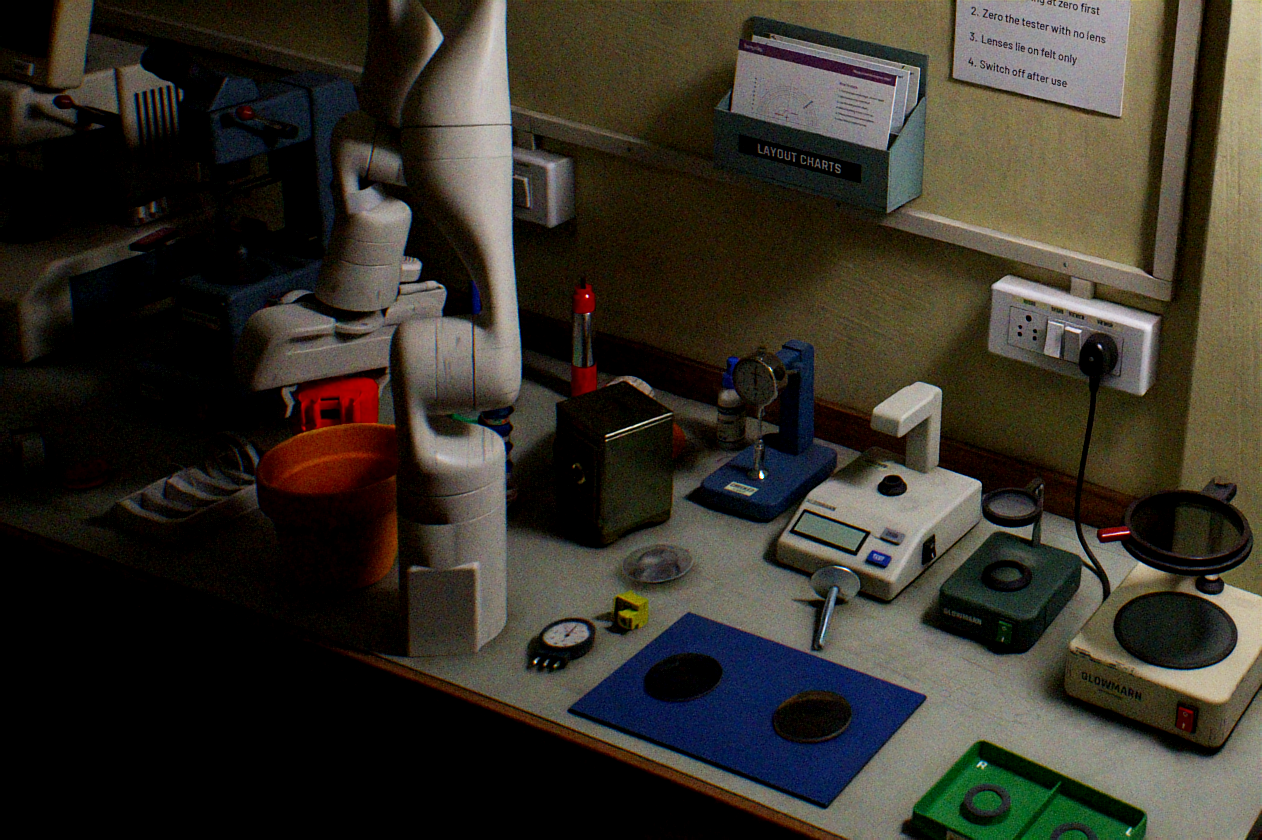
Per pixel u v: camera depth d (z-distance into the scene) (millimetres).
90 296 2240
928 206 2030
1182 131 1848
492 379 1663
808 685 1726
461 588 1719
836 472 1988
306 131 2144
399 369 1639
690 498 2026
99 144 2283
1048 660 1798
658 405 1939
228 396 2087
